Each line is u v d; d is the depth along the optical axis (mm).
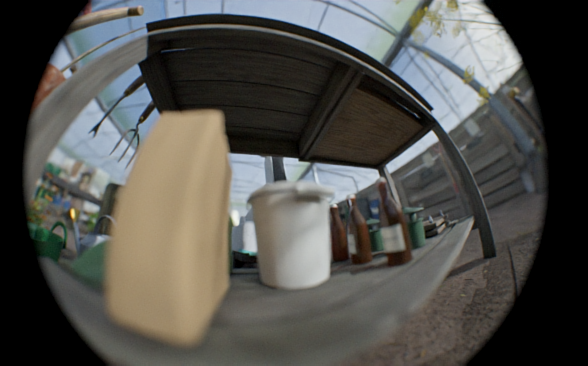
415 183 2213
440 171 1753
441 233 259
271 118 557
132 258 59
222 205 193
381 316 68
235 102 464
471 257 211
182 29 151
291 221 232
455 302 103
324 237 245
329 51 245
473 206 243
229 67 337
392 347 95
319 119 466
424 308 156
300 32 260
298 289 189
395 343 102
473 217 228
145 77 213
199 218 105
